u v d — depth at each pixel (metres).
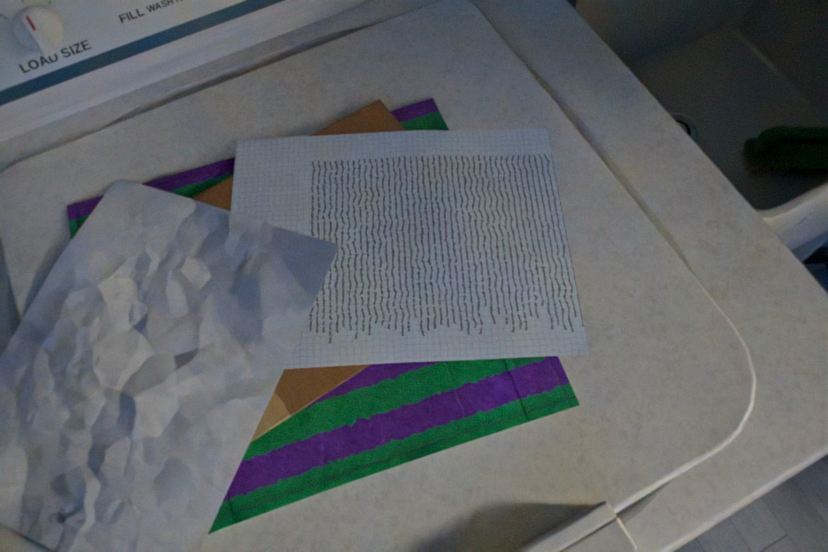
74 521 0.434
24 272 0.521
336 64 0.616
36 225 0.541
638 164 0.567
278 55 0.637
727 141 1.038
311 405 0.466
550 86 0.608
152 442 0.452
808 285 0.512
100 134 0.583
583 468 0.446
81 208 0.545
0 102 0.562
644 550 0.427
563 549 0.401
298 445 0.453
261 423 0.457
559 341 0.485
